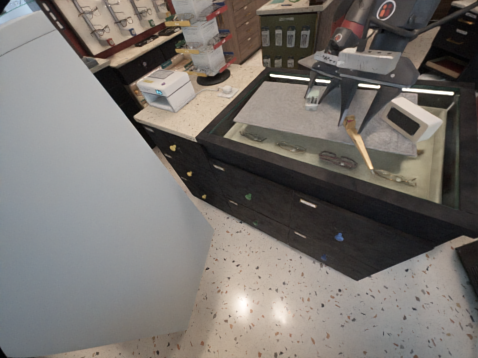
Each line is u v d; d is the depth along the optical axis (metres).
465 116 0.600
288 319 1.049
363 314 1.012
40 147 0.411
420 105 0.799
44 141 0.417
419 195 0.589
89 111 0.504
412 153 0.544
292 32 1.614
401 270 1.101
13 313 0.385
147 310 0.762
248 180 0.807
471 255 1.018
